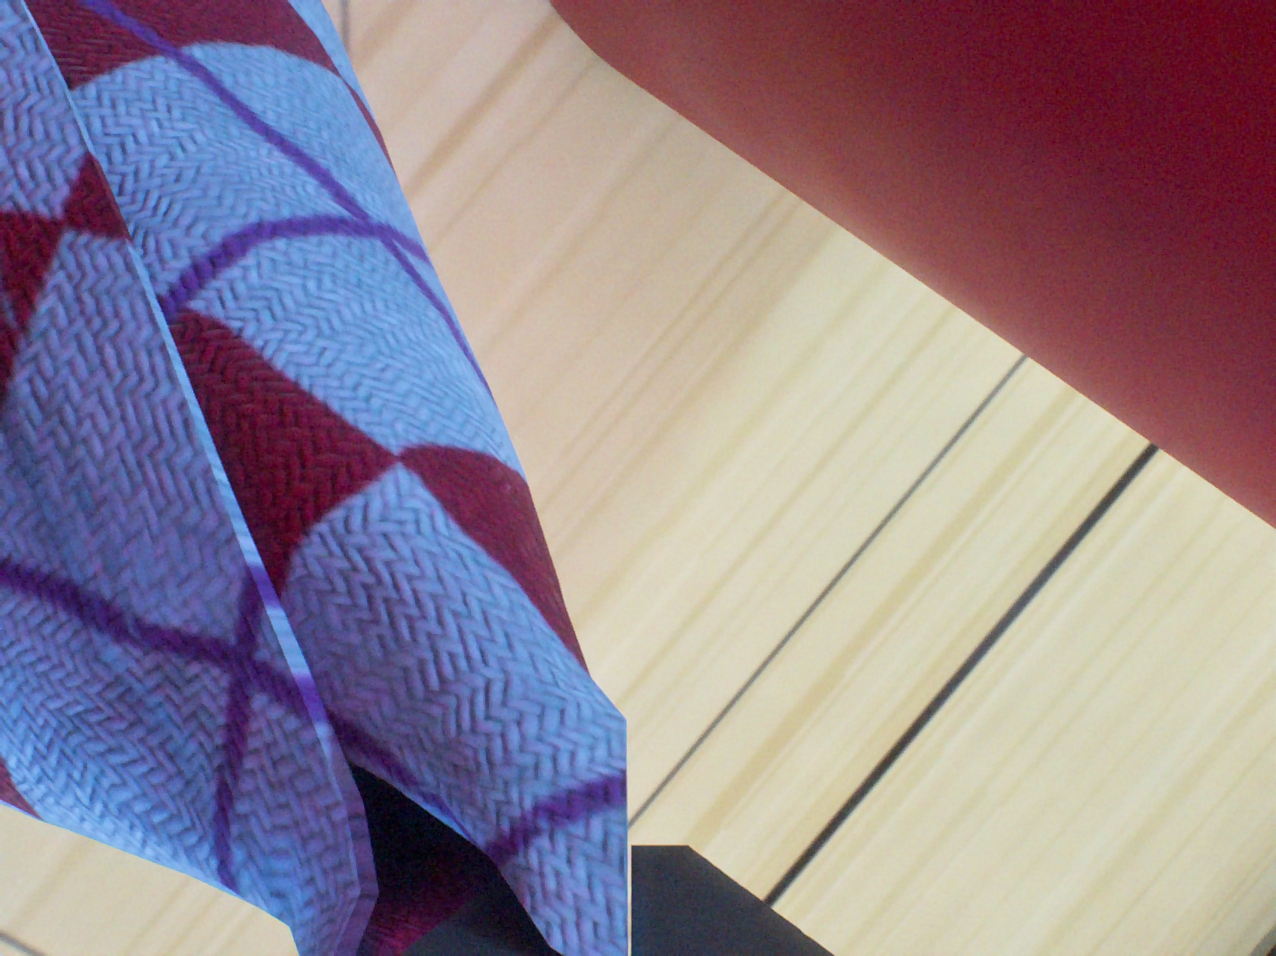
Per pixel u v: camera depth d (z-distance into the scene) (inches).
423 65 14.21
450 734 5.23
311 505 5.68
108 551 5.78
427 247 14.61
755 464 16.05
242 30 7.20
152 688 5.71
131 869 15.30
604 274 15.13
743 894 5.17
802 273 15.68
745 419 15.89
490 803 5.09
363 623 5.48
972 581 17.08
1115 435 17.11
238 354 6.02
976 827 17.88
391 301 6.27
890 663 17.05
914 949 18.06
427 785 5.22
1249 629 18.24
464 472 5.76
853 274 15.83
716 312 15.53
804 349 15.88
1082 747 18.01
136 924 15.46
